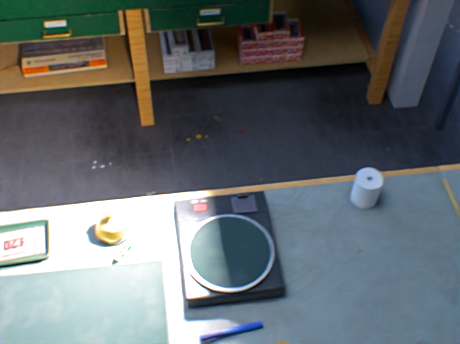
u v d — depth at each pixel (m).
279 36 2.839
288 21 2.938
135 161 2.799
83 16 2.356
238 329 1.291
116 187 2.701
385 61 2.843
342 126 2.959
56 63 2.834
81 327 1.298
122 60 2.944
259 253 1.366
